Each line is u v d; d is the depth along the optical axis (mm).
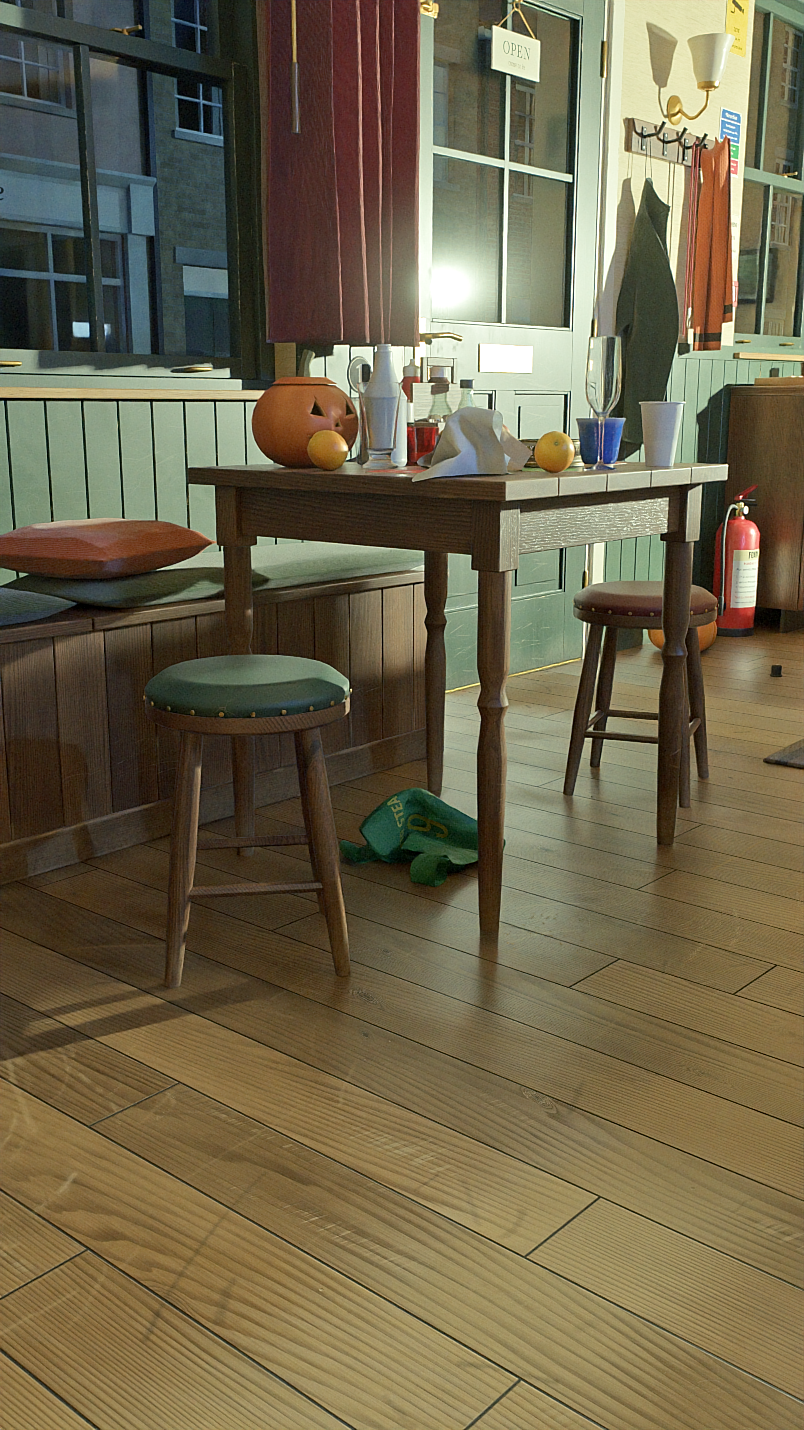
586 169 4118
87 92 2904
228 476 2323
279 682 1920
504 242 3890
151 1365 1204
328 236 3042
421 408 2639
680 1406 1156
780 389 4863
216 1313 1271
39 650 2386
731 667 4370
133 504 3021
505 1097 1659
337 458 2239
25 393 2740
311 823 1981
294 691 1911
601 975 2012
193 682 1923
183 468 3113
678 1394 1169
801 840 2636
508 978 2001
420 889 2369
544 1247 1367
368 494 2186
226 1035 1823
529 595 4238
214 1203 1442
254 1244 1373
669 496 2415
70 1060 1756
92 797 2521
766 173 5151
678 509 2447
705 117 4577
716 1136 1573
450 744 3382
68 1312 1274
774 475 4933
